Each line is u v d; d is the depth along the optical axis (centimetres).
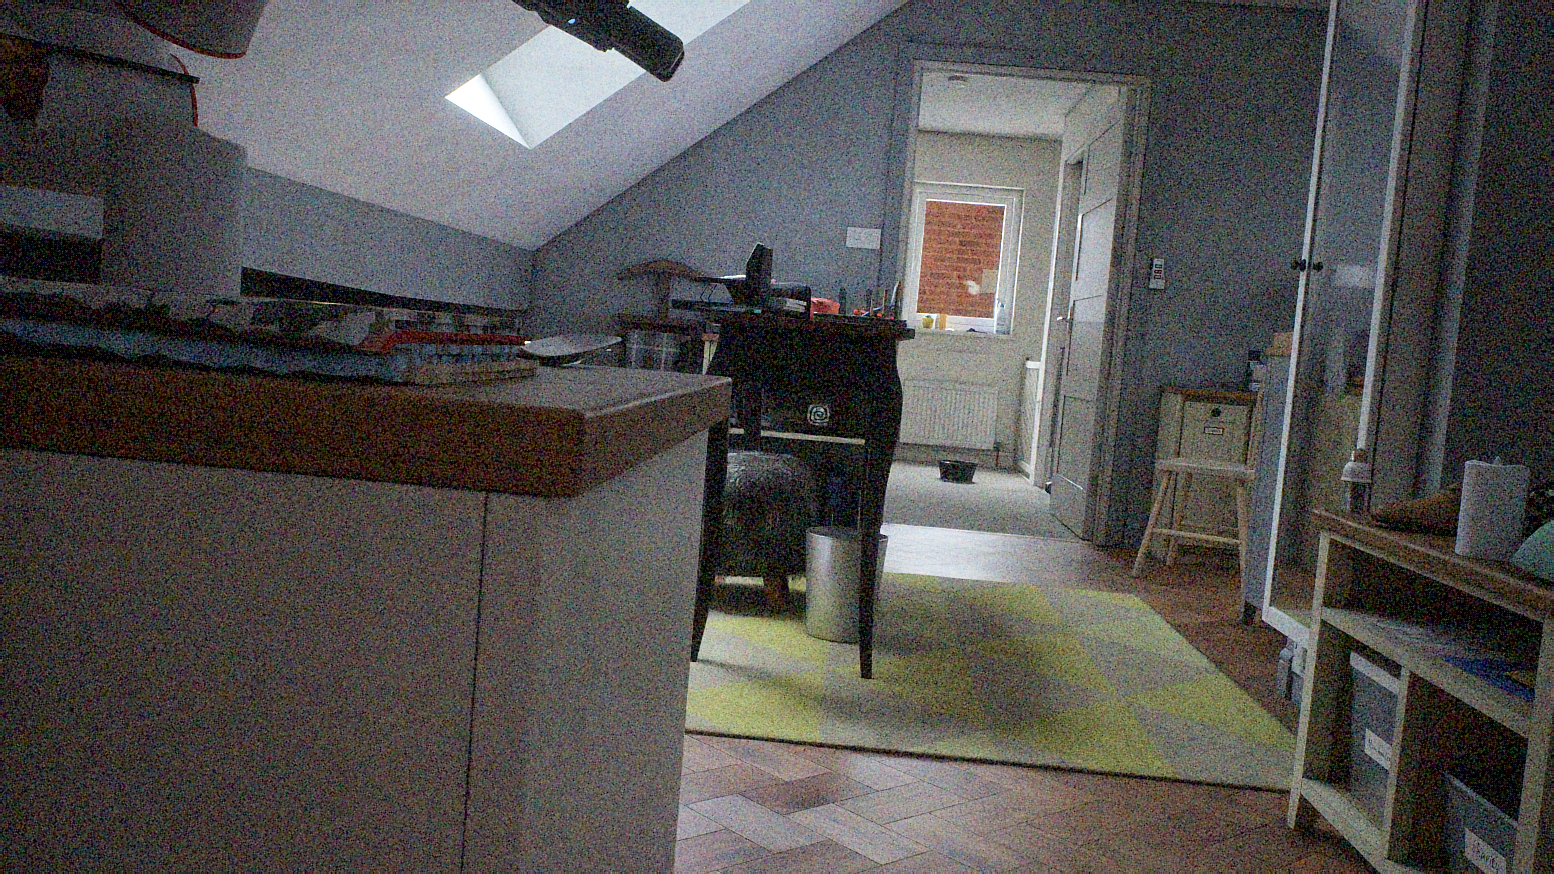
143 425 46.0
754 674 293.6
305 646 46.4
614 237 564.4
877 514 302.5
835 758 240.6
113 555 46.7
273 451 45.8
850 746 246.8
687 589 90.5
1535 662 185.2
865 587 303.0
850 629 332.7
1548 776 146.4
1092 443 568.2
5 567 46.9
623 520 61.8
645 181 561.9
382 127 329.4
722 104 523.0
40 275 302.2
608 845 65.8
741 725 254.1
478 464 45.4
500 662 46.0
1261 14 541.4
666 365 537.7
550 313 568.4
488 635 46.0
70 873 47.6
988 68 549.8
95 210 244.4
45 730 47.3
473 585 45.9
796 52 516.0
